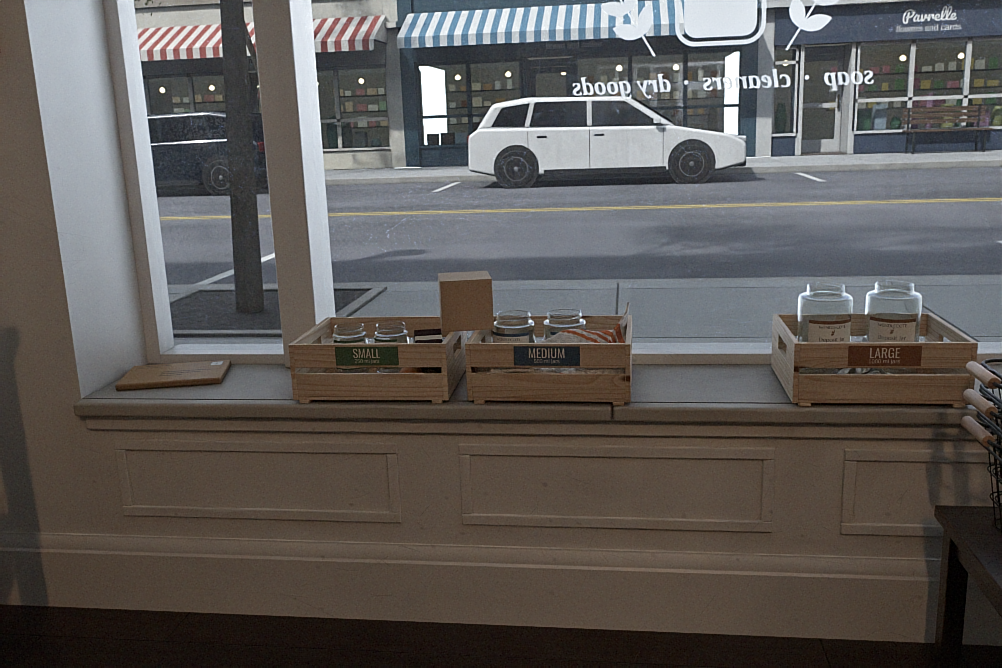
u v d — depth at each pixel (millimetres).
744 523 1691
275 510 1819
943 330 1689
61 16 1770
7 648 1777
